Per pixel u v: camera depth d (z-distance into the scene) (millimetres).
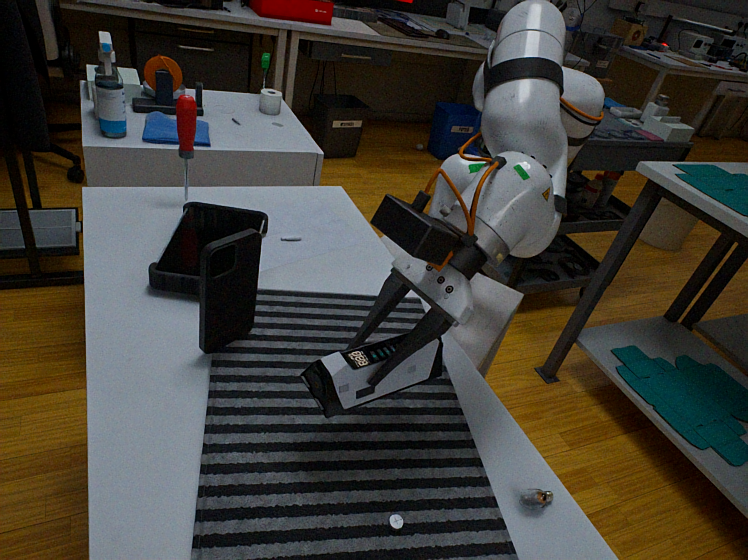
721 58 4457
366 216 2703
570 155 743
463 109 3604
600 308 2444
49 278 1816
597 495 1591
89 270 763
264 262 864
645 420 1898
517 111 539
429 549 525
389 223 475
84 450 1377
